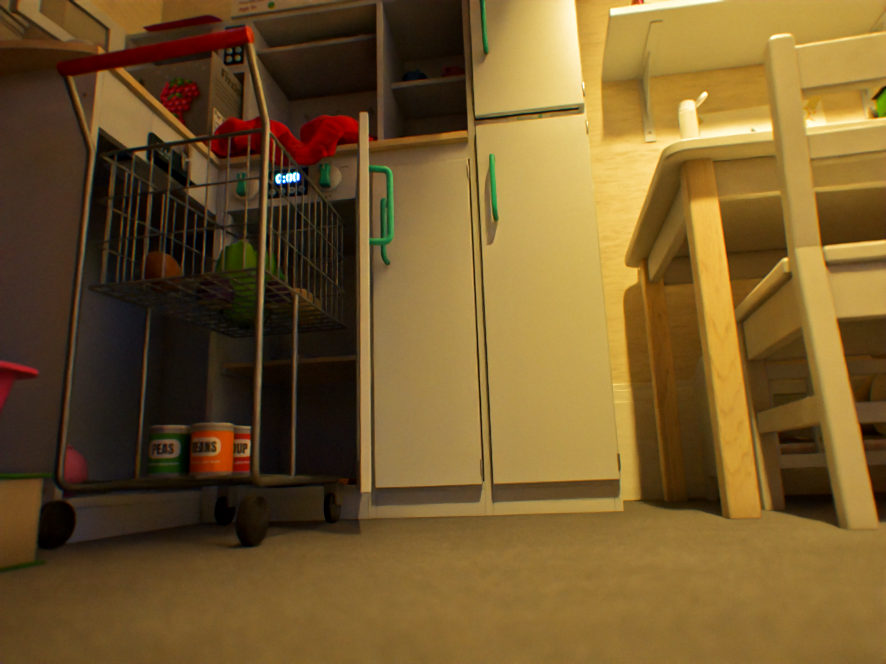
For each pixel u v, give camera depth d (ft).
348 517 3.147
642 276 3.885
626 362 4.070
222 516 2.998
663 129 4.376
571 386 3.078
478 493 3.076
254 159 3.624
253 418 2.106
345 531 2.464
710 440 3.432
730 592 1.023
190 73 3.783
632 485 3.846
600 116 4.469
